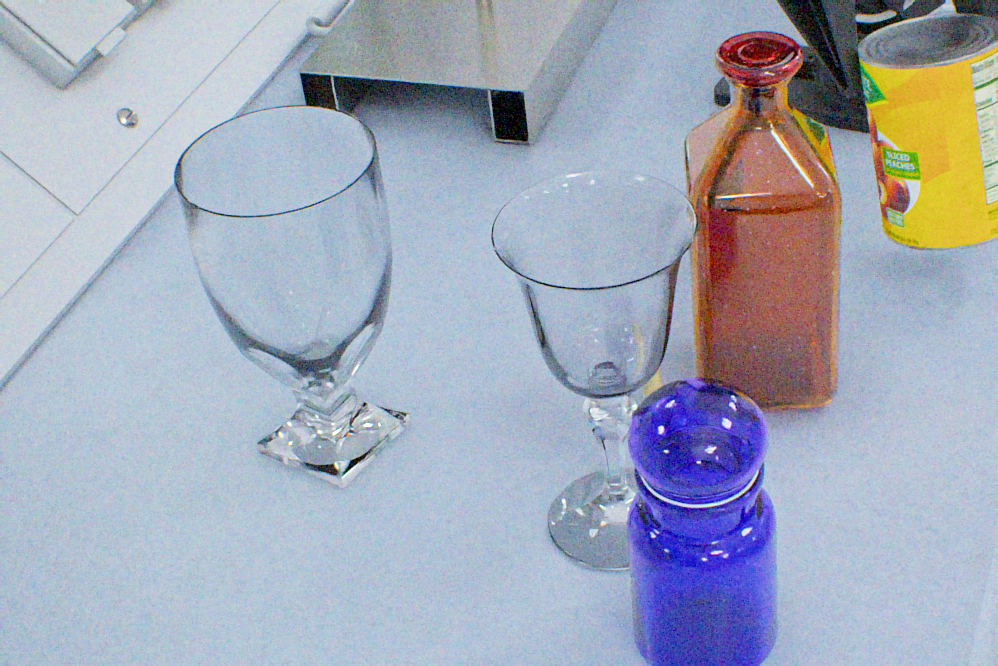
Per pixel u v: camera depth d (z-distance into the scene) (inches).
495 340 37.30
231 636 31.35
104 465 35.36
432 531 32.97
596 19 46.75
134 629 31.70
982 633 29.69
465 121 44.41
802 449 33.72
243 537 33.33
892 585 30.74
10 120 41.09
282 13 48.45
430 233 40.66
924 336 36.01
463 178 42.35
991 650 29.54
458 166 42.79
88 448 35.83
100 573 32.92
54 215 40.53
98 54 43.60
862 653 29.60
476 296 38.59
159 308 39.41
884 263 38.08
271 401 36.44
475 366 36.69
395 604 31.59
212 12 46.78
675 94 44.45
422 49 44.17
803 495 32.74
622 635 30.48
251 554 32.95
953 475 32.74
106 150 42.38
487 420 35.30
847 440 33.79
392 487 34.03
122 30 43.35
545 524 32.82
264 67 47.01
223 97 45.60
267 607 31.83
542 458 34.26
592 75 45.60
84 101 42.70
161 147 43.53
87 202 41.28
